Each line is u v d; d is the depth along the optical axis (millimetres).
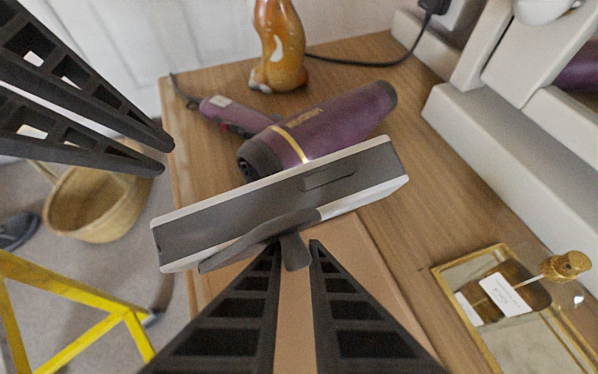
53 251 1066
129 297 969
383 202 314
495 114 326
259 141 266
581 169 278
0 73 91
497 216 304
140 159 106
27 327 914
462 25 407
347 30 750
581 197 259
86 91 98
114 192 1222
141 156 106
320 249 111
